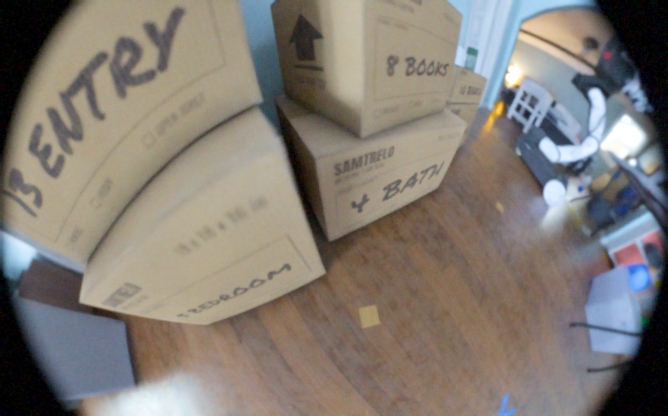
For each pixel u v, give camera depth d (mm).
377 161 320
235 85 128
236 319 383
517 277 353
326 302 421
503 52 600
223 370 272
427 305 388
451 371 244
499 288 356
